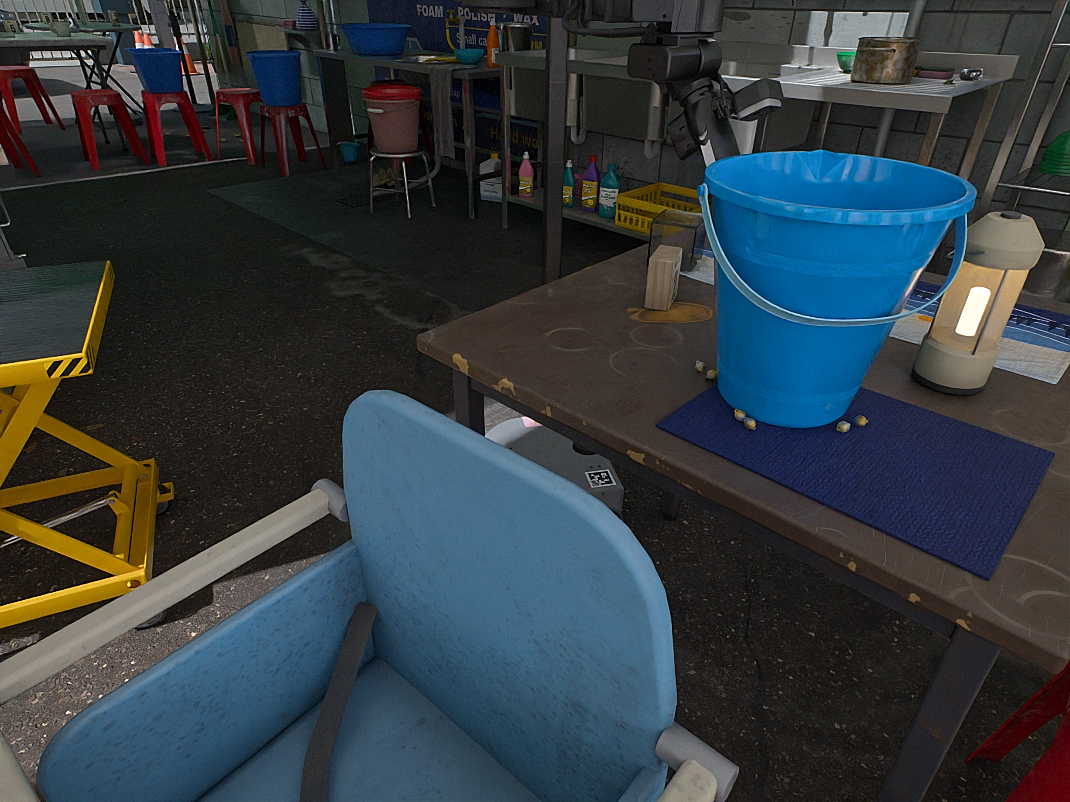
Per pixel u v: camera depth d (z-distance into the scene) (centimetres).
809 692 130.7
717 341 75.7
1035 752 122.1
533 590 46.9
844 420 75.2
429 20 452.0
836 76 257.3
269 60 435.8
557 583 44.7
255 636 58.2
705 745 43.0
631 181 387.3
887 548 58.7
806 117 280.9
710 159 84.8
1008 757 121.1
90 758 50.4
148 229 363.0
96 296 128.2
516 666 52.7
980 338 76.5
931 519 61.5
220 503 175.5
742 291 64.2
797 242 60.4
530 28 369.9
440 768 61.3
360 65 525.5
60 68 921.9
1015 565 57.3
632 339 92.6
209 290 294.4
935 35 265.8
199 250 337.0
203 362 239.6
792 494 64.6
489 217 391.0
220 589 151.0
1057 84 242.5
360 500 59.5
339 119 446.1
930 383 81.3
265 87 446.5
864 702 129.2
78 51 506.4
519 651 51.5
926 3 264.4
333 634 65.7
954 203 58.6
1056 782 83.5
